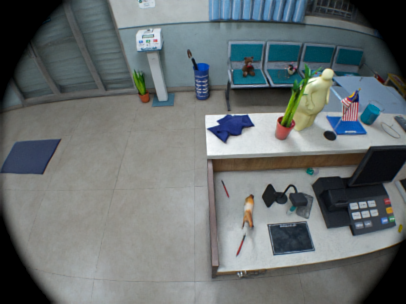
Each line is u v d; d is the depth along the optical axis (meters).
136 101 2.954
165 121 2.651
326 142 0.946
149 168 2.172
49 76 2.672
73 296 1.374
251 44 2.441
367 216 0.992
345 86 1.585
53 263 1.531
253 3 2.055
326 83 0.772
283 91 3.045
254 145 0.942
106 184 2.052
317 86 0.782
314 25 2.270
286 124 0.908
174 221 1.796
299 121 0.953
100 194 1.977
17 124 2.766
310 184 1.184
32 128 2.674
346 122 1.032
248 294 1.414
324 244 0.958
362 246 0.932
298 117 0.941
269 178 1.218
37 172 2.146
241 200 1.131
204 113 2.738
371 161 0.886
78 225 1.767
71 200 1.933
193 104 2.870
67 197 1.954
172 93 3.040
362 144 0.935
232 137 0.978
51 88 2.852
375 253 1.520
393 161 0.895
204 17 2.209
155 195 1.965
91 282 1.459
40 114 2.880
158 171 2.145
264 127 1.018
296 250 0.947
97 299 1.379
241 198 1.138
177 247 1.652
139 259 1.589
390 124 1.032
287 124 0.890
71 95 3.009
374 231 0.964
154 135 2.490
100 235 1.712
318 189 1.096
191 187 2.013
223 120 1.056
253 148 0.930
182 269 1.541
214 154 0.913
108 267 1.542
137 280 1.485
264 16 2.165
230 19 2.199
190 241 1.682
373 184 1.096
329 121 1.034
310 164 1.235
